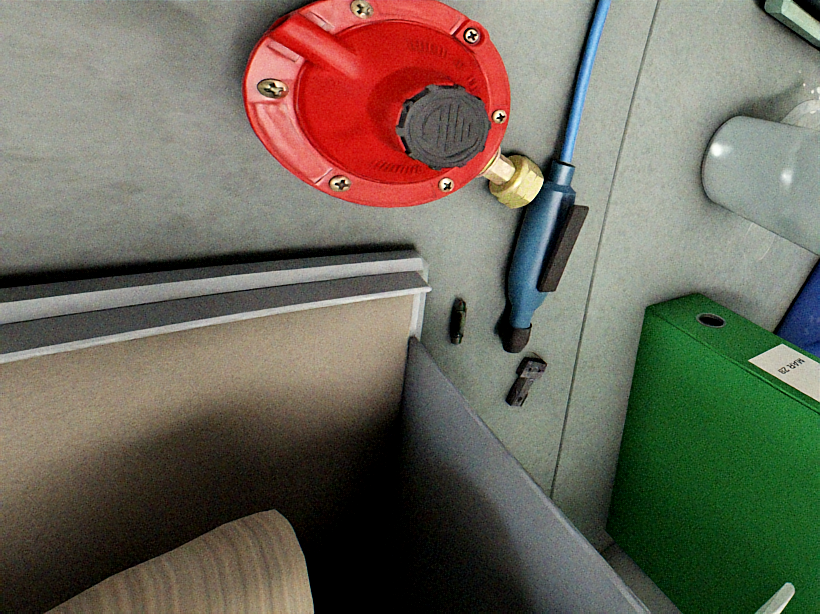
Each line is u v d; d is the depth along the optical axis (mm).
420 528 237
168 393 185
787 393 369
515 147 304
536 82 304
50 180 173
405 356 249
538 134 316
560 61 313
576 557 166
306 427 221
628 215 404
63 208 177
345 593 262
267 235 213
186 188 192
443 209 276
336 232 234
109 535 190
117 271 188
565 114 328
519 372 348
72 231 179
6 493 172
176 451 193
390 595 251
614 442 469
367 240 246
